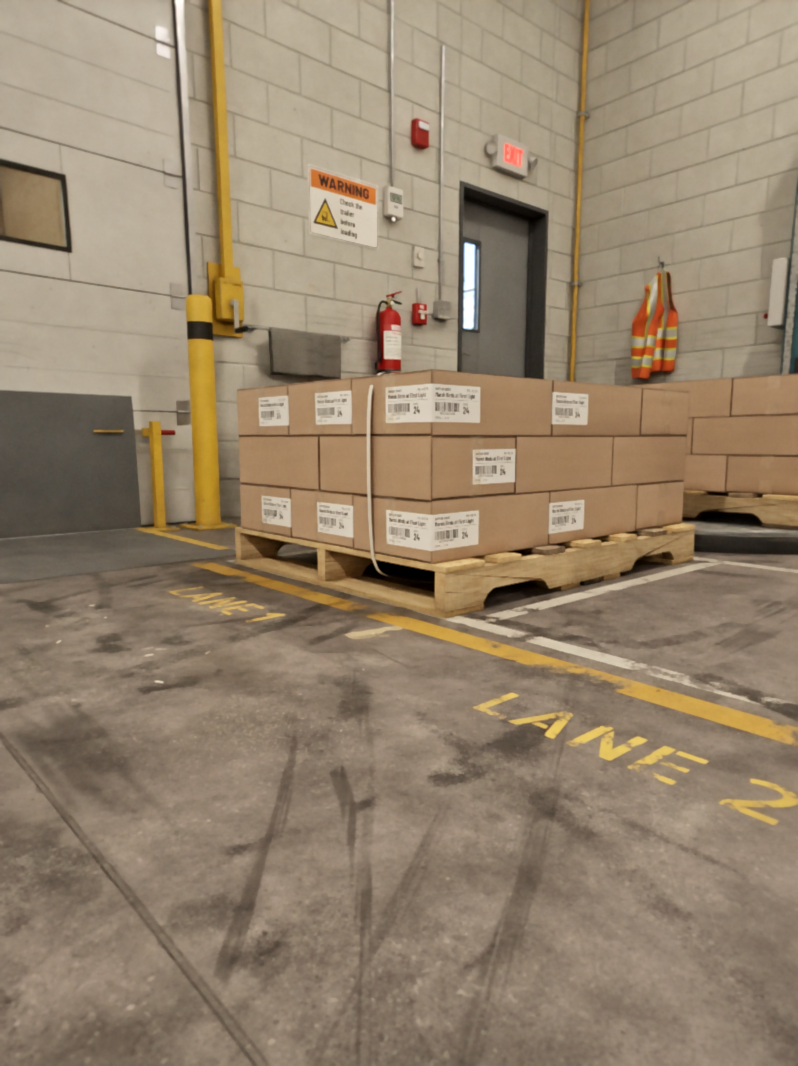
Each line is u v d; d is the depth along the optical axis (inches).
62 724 41.69
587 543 79.90
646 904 25.67
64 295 121.63
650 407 89.25
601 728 40.78
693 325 193.68
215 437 130.89
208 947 23.54
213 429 130.25
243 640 58.63
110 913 25.26
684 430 95.64
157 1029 20.42
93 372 125.86
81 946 23.69
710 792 33.69
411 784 34.26
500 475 71.35
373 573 87.66
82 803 32.73
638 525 90.36
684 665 52.29
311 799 32.88
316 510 79.46
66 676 50.02
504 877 27.12
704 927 24.55
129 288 128.57
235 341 146.49
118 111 124.70
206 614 67.32
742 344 184.66
